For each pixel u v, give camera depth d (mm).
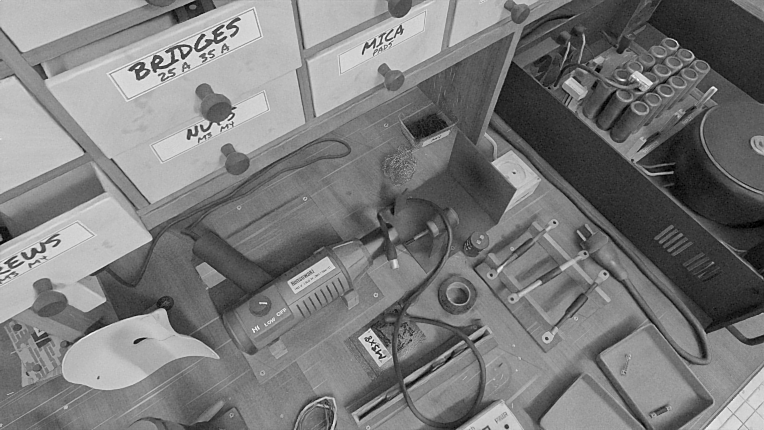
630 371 687
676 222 685
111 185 325
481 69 746
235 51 290
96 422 642
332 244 691
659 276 762
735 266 641
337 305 715
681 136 814
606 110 846
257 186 818
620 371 687
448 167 837
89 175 374
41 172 286
